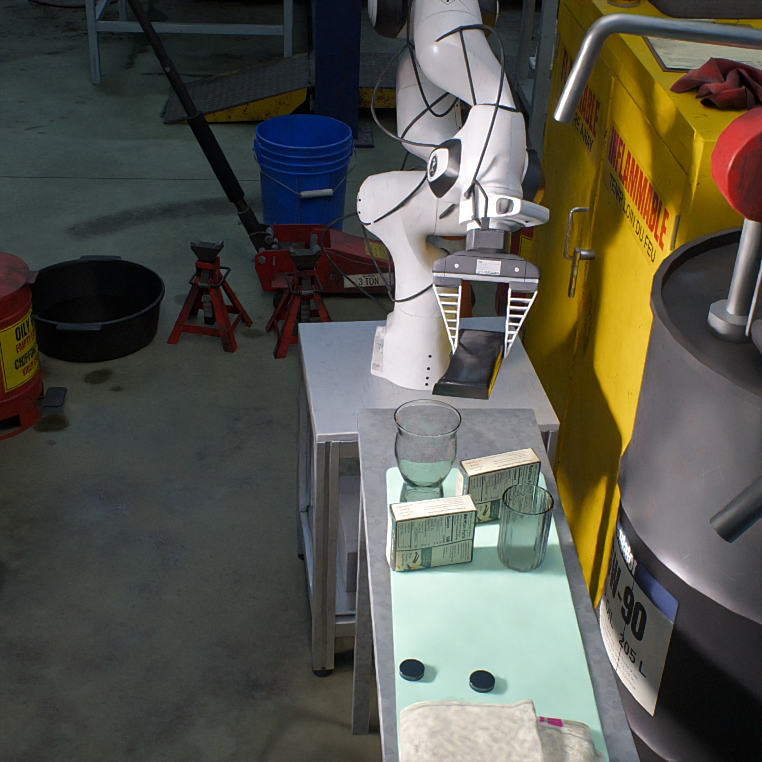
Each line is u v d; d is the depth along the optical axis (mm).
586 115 2482
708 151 1782
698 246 1682
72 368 3286
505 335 1694
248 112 4907
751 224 1421
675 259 1636
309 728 2243
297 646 2423
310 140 4031
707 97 1876
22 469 2888
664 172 1958
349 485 2469
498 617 1497
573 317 2596
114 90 5243
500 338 1704
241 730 2233
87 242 3954
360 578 2033
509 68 5162
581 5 2529
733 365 1433
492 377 1626
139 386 3222
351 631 2301
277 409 3155
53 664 2354
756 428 1369
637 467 1611
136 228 4060
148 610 2494
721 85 1866
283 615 2497
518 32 6275
